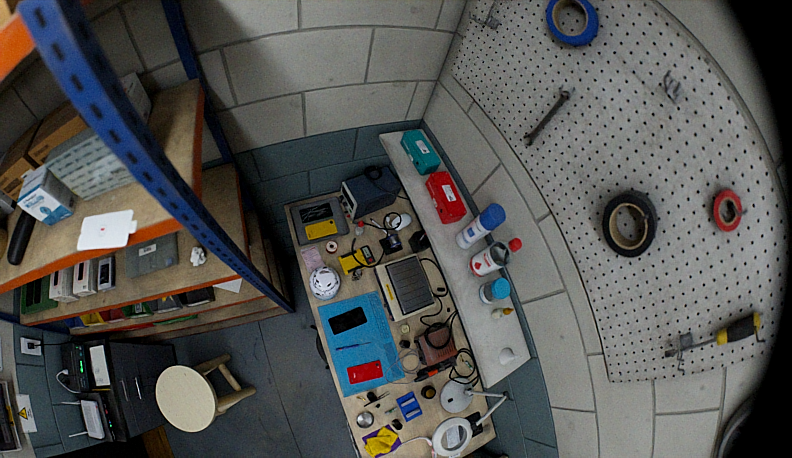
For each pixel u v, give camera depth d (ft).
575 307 1.472
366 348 3.192
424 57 2.195
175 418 2.880
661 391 0.500
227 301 3.207
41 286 1.779
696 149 0.333
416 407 2.850
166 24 1.165
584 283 1.323
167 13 1.081
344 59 2.033
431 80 2.533
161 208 1.164
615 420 0.842
